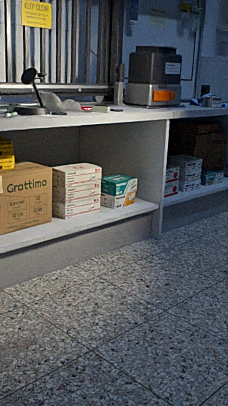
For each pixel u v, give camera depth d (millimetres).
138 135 1895
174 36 2505
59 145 2097
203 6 2654
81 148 2173
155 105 1864
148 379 1043
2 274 1423
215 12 2724
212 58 2665
